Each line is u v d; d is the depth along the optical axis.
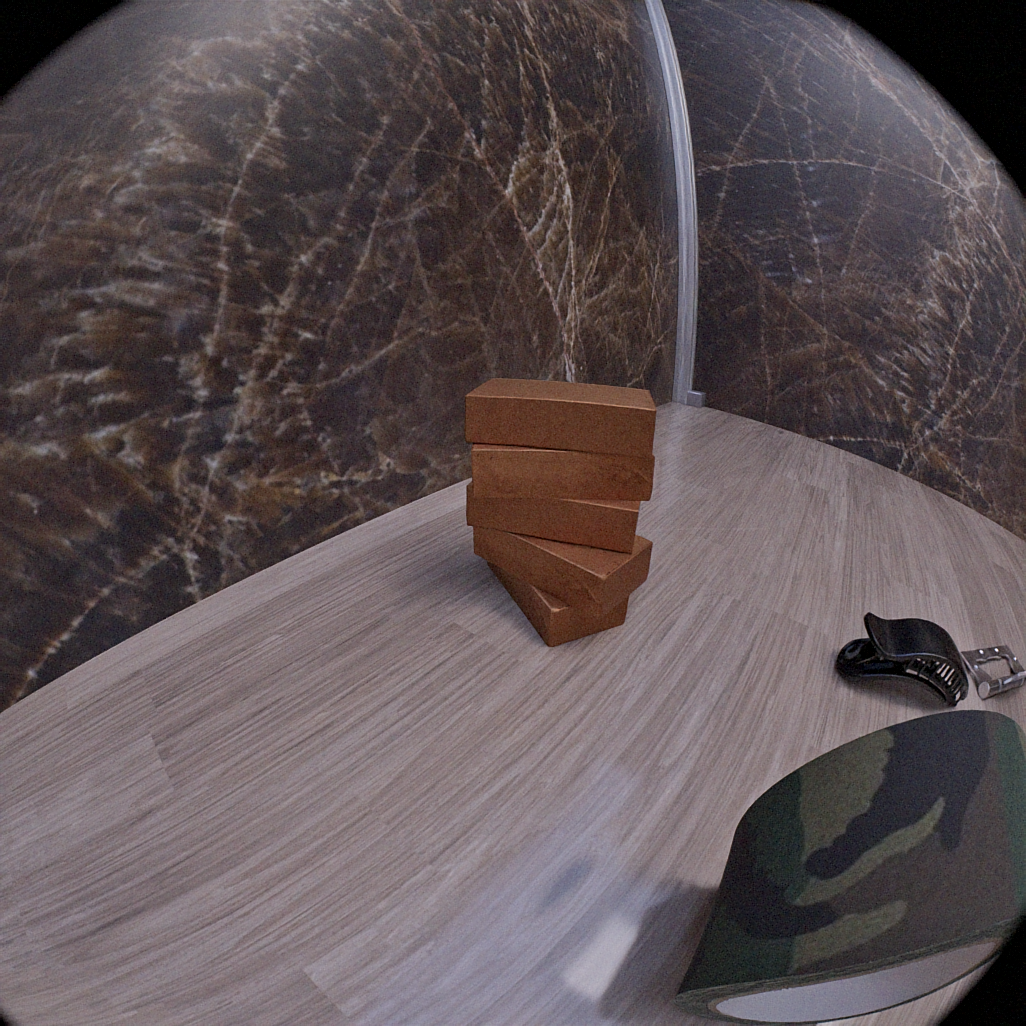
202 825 0.147
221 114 0.146
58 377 0.162
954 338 0.334
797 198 0.429
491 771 0.180
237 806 0.158
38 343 0.143
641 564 0.237
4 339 0.123
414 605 0.280
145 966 0.081
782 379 0.625
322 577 0.309
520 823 0.158
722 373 0.704
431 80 0.222
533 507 0.236
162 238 0.173
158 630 0.257
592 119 0.361
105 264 0.154
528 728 0.199
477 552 0.278
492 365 0.416
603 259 0.479
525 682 0.224
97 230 0.138
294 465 0.309
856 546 0.322
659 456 0.504
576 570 0.222
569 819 0.158
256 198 0.201
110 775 0.158
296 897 0.126
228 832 0.147
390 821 0.159
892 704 0.173
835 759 0.075
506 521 0.246
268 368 0.266
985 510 0.388
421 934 0.118
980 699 0.147
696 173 0.528
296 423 0.298
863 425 0.543
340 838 0.151
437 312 0.346
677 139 0.489
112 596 0.233
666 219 0.560
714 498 0.405
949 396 0.388
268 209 0.211
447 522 0.371
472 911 0.126
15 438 0.152
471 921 0.123
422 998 0.096
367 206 0.258
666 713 0.200
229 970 0.093
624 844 0.145
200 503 0.265
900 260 0.349
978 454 0.373
